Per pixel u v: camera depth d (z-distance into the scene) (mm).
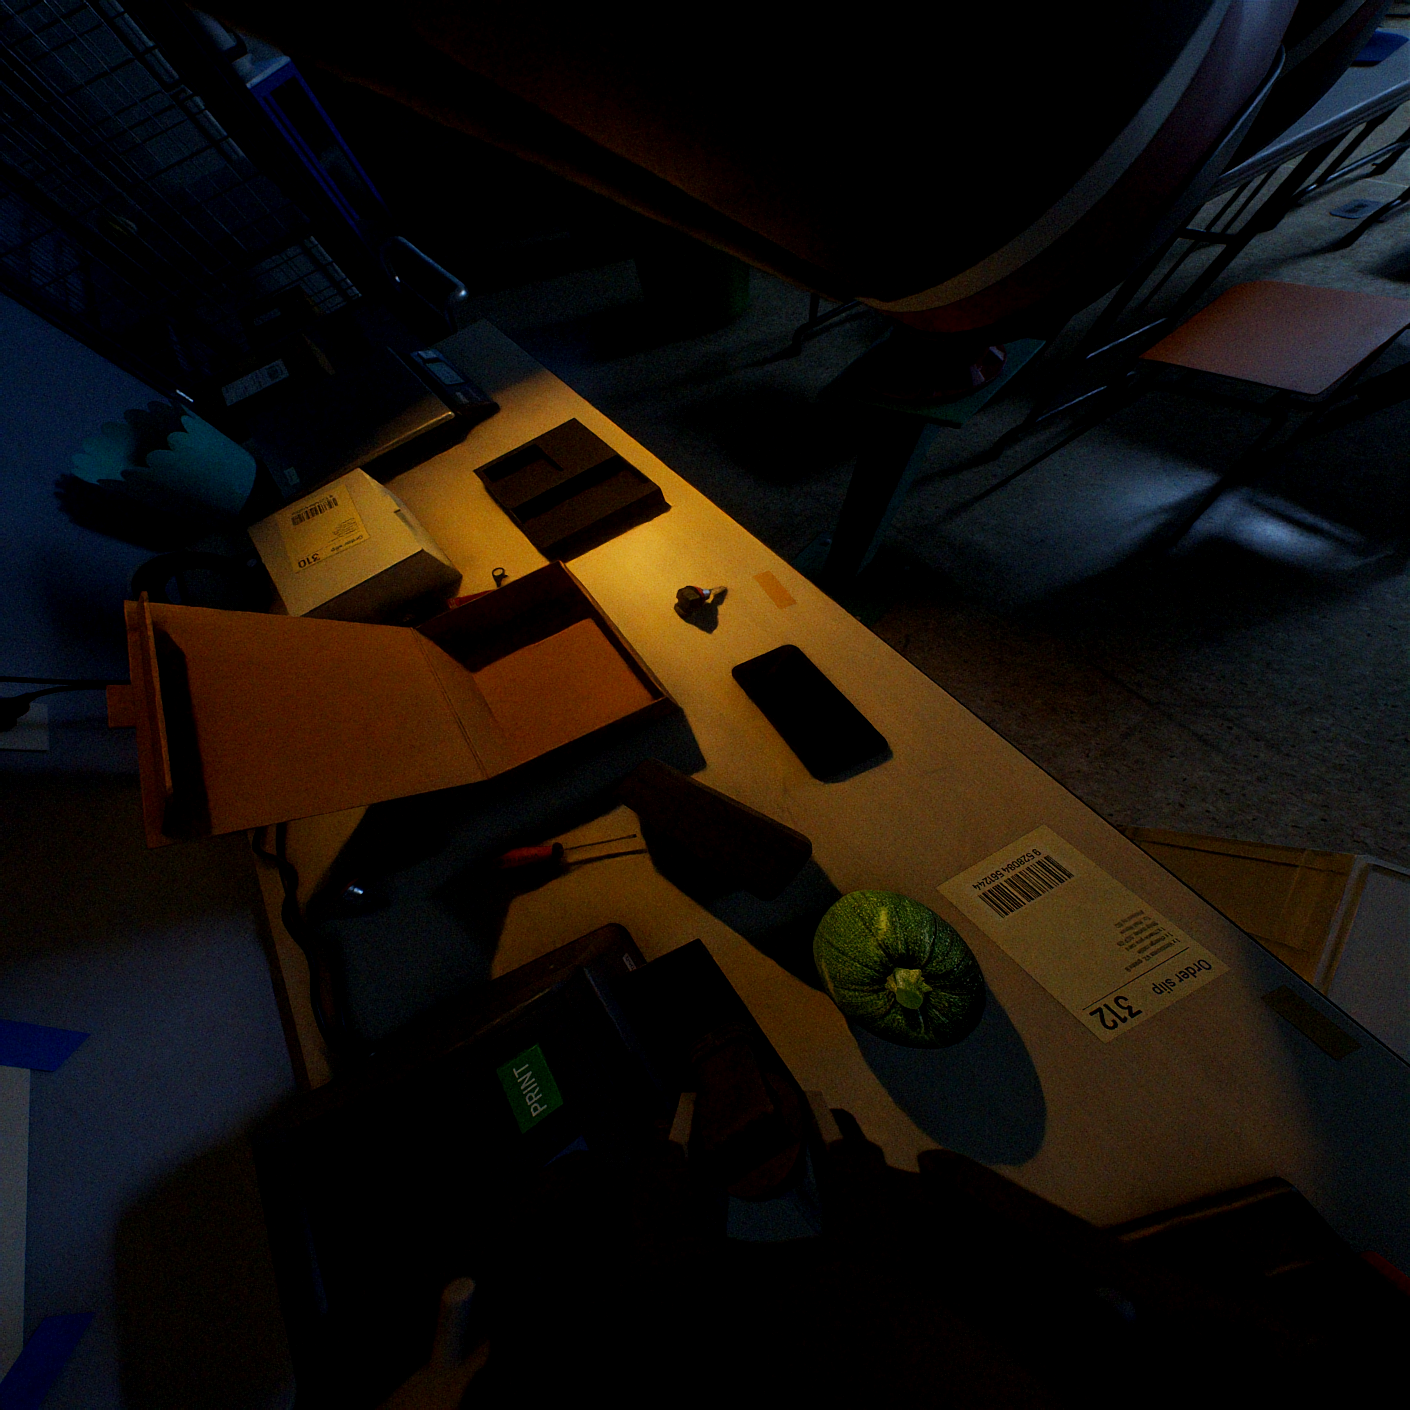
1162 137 103
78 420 726
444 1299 65
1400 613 1064
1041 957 293
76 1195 253
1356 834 933
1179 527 1245
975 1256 80
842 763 355
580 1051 226
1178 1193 245
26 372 709
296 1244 225
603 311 2211
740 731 390
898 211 81
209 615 310
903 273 104
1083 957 289
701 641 431
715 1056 136
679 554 475
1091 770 1070
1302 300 930
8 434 594
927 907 284
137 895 366
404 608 527
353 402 644
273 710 289
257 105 753
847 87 56
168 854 403
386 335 920
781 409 1719
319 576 480
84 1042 292
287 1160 243
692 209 78
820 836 346
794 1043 302
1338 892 624
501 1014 230
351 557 481
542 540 489
